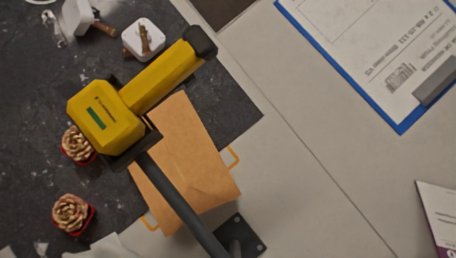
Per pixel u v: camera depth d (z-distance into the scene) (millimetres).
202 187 886
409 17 976
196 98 965
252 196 952
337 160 957
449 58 967
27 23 979
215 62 971
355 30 974
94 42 975
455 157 957
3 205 948
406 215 948
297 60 974
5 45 975
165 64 591
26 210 947
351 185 953
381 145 959
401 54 970
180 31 976
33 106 964
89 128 569
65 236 943
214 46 592
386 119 960
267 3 984
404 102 962
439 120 963
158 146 892
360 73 967
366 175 955
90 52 973
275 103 967
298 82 970
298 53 975
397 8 978
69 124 961
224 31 980
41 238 943
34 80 969
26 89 967
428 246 943
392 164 956
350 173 955
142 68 970
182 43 591
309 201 951
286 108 966
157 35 948
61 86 968
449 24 975
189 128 898
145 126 637
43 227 944
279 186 953
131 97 595
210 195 888
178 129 896
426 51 970
